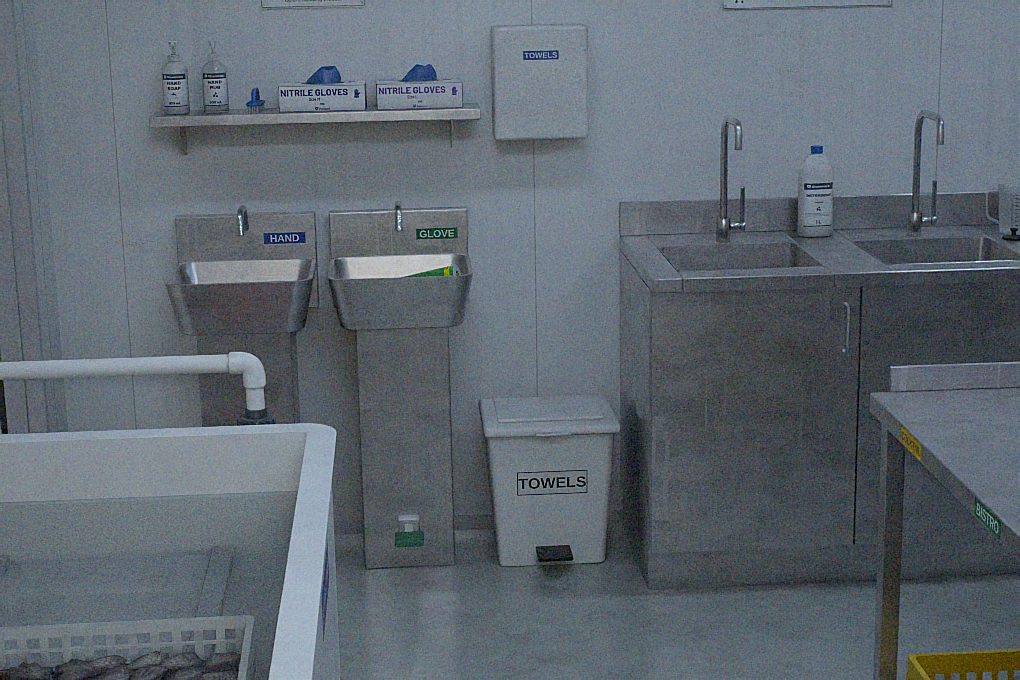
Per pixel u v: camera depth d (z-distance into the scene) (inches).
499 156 195.65
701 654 169.25
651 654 169.46
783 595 183.69
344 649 171.98
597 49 193.65
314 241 194.32
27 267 182.83
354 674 166.16
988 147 199.50
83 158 192.36
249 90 191.94
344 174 194.86
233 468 120.64
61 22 188.78
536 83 189.65
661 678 164.03
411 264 195.05
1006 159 199.98
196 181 193.85
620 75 194.51
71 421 199.21
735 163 197.80
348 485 203.40
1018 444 116.95
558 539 192.66
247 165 193.85
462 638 174.11
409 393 189.04
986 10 195.79
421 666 167.68
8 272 182.81
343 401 200.99
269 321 183.36
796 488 181.42
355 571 192.82
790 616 178.10
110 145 192.24
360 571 192.80
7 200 180.62
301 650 83.72
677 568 185.51
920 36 195.93
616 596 184.26
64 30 189.00
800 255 188.97
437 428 190.19
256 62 191.28
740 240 193.87
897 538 131.24
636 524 193.44
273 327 183.68
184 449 120.06
